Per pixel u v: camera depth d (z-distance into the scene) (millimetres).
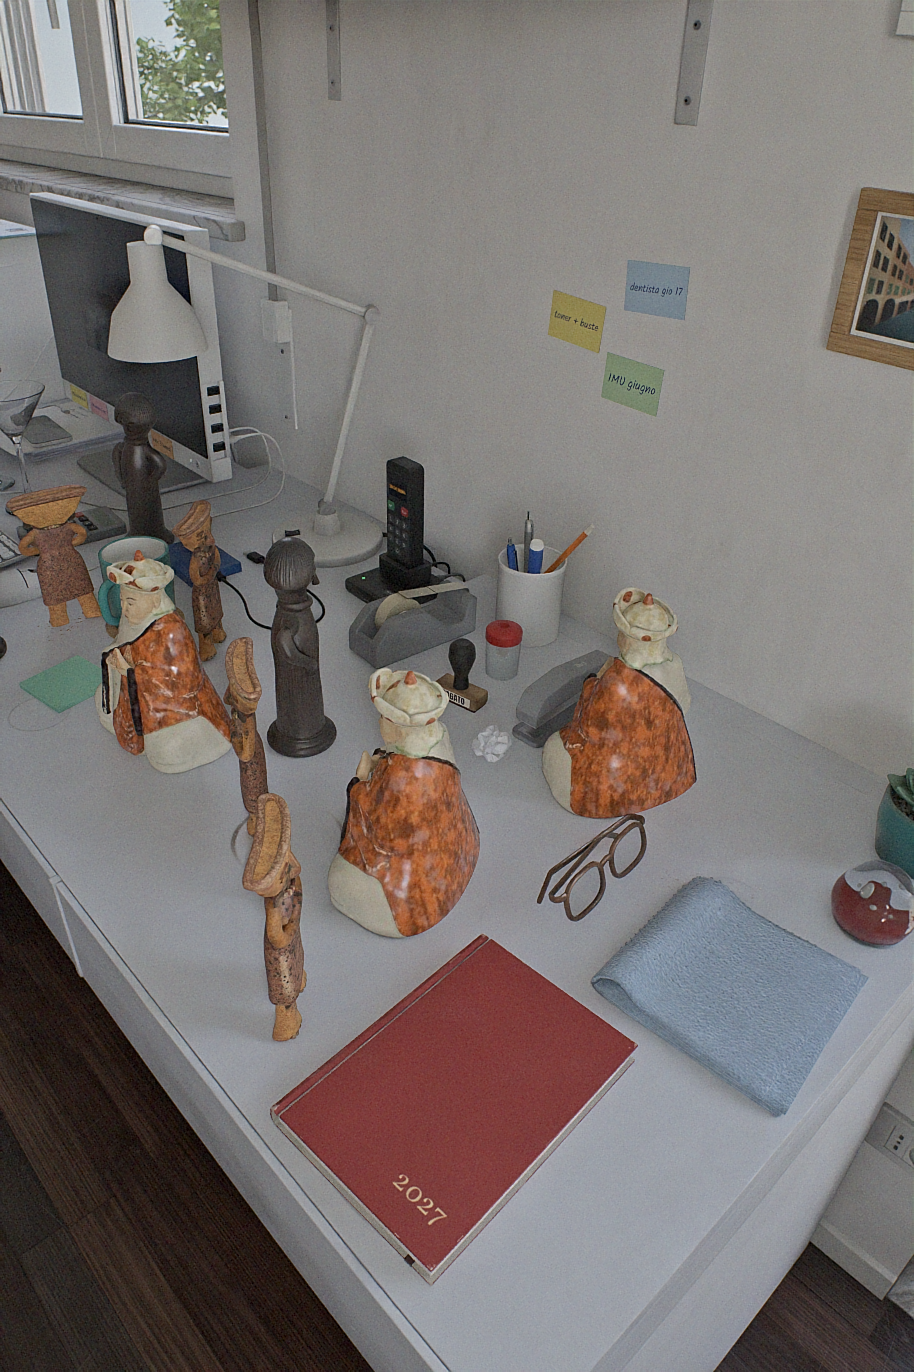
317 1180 583
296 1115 599
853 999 704
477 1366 497
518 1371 496
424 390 1245
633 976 697
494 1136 591
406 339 1235
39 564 1090
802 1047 664
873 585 874
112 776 907
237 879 799
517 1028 660
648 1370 673
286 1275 1220
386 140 1128
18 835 835
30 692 1015
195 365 1272
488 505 1234
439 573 1286
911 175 721
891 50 697
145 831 844
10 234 1674
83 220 1379
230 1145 654
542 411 1104
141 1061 1482
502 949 719
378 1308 528
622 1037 655
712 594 1018
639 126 878
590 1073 631
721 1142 611
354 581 1217
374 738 971
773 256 829
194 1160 1349
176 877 798
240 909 771
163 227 1210
